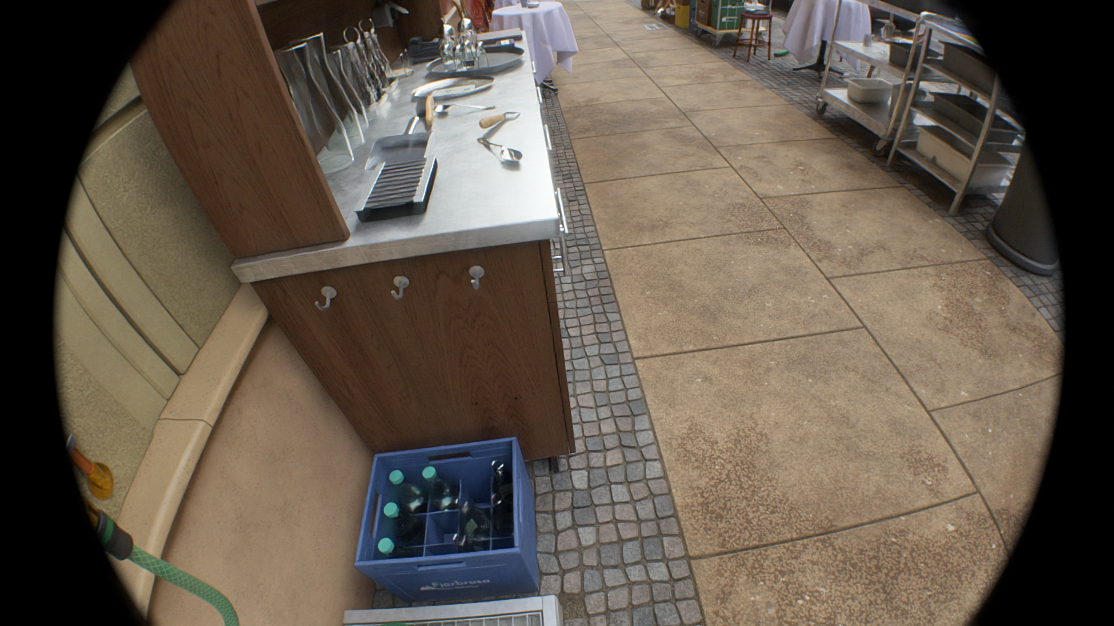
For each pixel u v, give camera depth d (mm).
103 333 525
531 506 1215
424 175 815
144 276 603
